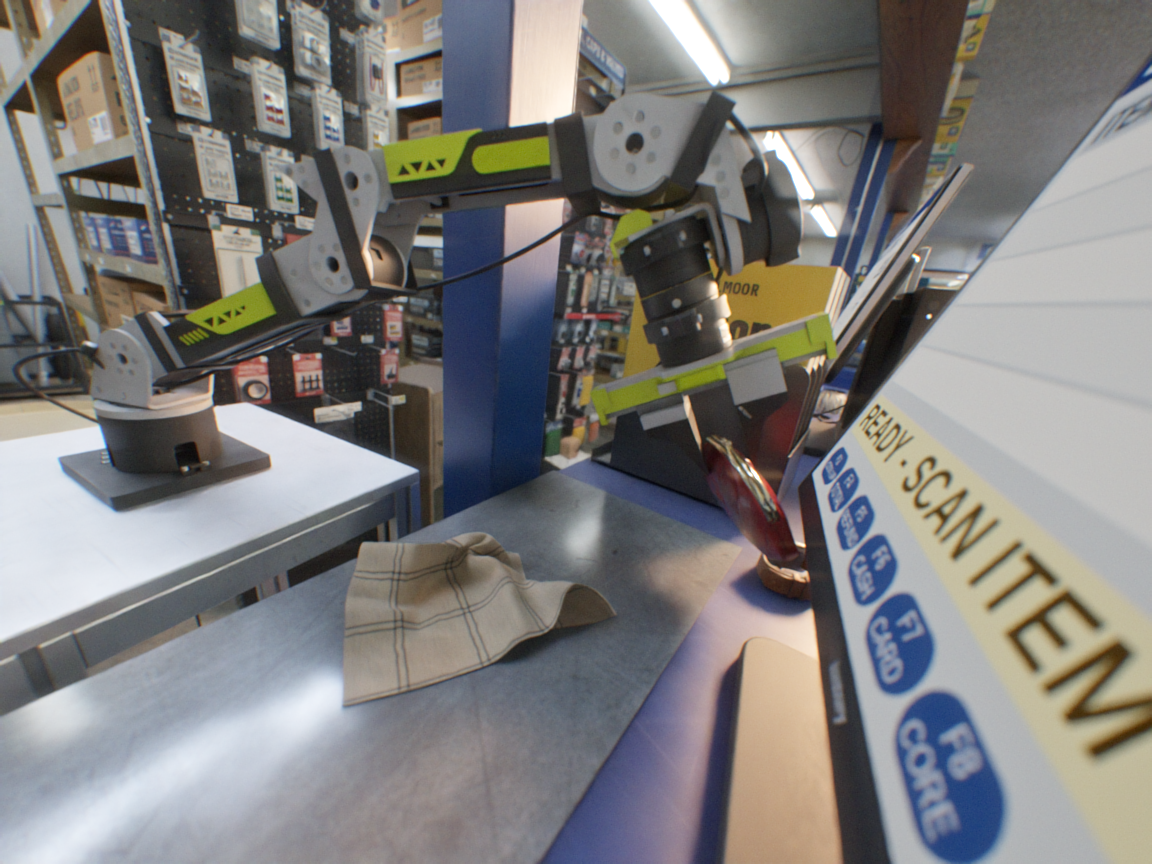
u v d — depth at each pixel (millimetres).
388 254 366
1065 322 175
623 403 367
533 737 239
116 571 333
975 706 116
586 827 203
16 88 1750
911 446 235
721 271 362
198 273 1157
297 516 428
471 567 343
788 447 463
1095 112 3014
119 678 245
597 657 295
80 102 1318
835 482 310
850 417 773
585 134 281
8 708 280
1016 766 99
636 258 304
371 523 510
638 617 336
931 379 261
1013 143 3652
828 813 205
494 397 453
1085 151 247
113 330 401
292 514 431
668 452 549
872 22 2355
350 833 190
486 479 492
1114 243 175
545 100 388
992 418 183
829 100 2765
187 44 980
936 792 112
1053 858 84
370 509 503
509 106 360
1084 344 157
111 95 1190
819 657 201
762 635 334
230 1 1057
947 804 108
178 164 1067
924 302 624
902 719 136
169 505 423
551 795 213
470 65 372
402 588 318
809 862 186
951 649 134
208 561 362
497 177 296
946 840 103
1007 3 2110
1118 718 87
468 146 293
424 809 202
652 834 203
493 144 290
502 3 340
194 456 492
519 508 474
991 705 112
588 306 2678
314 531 445
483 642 294
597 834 201
